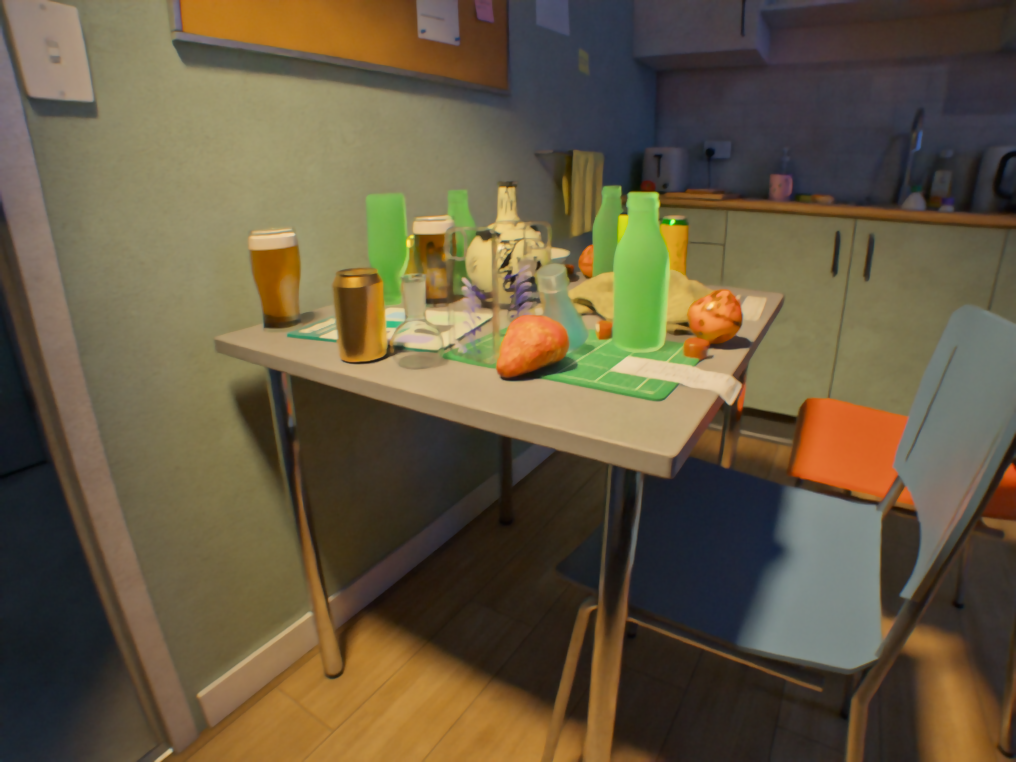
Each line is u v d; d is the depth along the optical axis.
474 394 0.608
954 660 1.062
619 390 0.606
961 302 1.570
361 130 1.073
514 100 1.505
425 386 0.633
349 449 1.190
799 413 1.247
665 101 2.432
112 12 0.660
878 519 0.792
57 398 0.677
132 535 0.797
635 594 0.684
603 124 2.015
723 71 2.261
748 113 2.257
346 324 0.692
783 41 2.107
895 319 1.688
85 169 0.669
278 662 1.071
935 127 1.902
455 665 1.121
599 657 0.646
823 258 1.765
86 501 0.725
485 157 1.438
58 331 0.667
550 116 1.683
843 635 0.604
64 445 0.709
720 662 1.106
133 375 0.771
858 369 1.792
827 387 1.864
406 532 1.402
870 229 1.662
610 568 0.600
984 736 0.907
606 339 0.792
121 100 0.691
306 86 0.944
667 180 2.196
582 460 1.992
